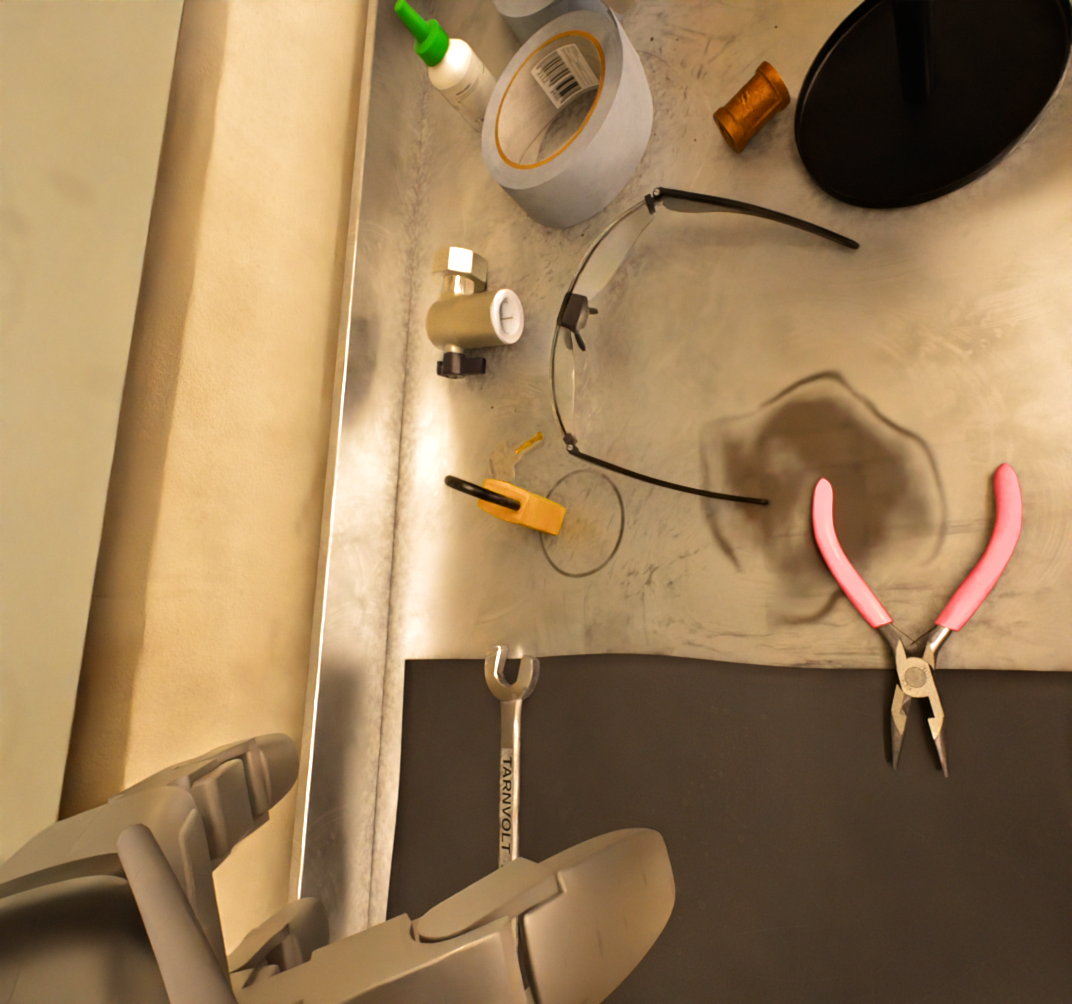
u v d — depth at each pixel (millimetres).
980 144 292
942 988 248
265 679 412
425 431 481
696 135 385
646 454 368
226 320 409
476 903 119
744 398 340
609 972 124
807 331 326
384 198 502
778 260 341
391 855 430
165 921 78
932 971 251
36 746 281
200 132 405
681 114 394
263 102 446
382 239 496
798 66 354
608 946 125
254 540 413
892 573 286
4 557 277
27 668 281
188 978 67
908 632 278
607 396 391
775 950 286
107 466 314
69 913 103
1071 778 238
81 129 317
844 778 281
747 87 343
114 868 105
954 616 261
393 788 439
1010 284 278
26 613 282
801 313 329
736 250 357
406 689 443
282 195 453
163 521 366
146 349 366
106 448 314
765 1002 285
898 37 282
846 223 324
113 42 333
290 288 452
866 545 293
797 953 281
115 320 323
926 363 292
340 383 454
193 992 65
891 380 299
